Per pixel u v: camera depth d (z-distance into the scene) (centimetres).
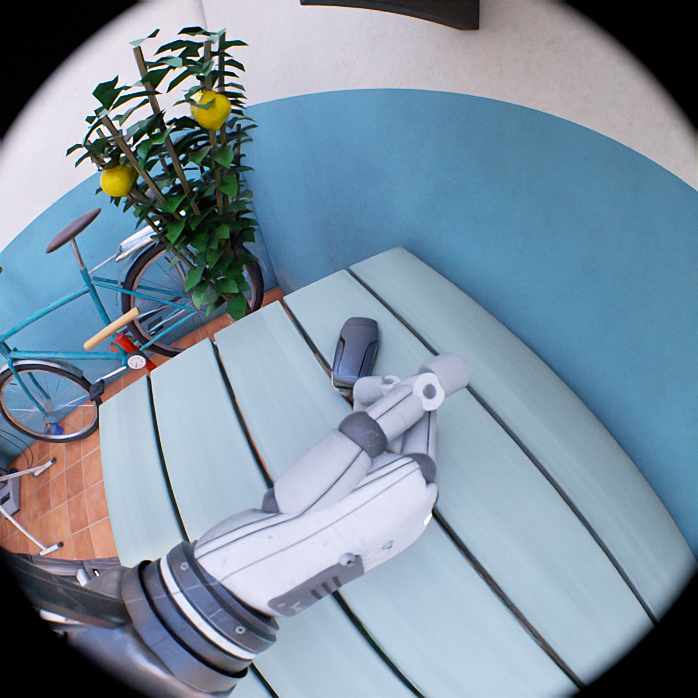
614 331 14.8
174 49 15.1
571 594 10.1
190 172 83.1
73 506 76.1
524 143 13.8
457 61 12.7
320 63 24.0
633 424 15.0
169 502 16.8
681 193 5.9
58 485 81.2
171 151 22.3
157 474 18.2
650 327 11.6
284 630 11.4
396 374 22.7
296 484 8.9
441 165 21.9
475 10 7.6
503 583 12.1
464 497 16.3
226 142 28.5
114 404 22.5
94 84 33.1
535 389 20.6
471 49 11.0
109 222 74.1
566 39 5.5
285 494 8.8
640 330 12.5
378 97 21.9
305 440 19.9
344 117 28.5
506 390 20.9
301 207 60.0
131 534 14.7
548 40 6.4
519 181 16.3
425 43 13.1
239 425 20.9
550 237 16.7
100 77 32.7
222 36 15.5
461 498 16.3
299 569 7.1
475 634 10.2
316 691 8.3
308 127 36.9
